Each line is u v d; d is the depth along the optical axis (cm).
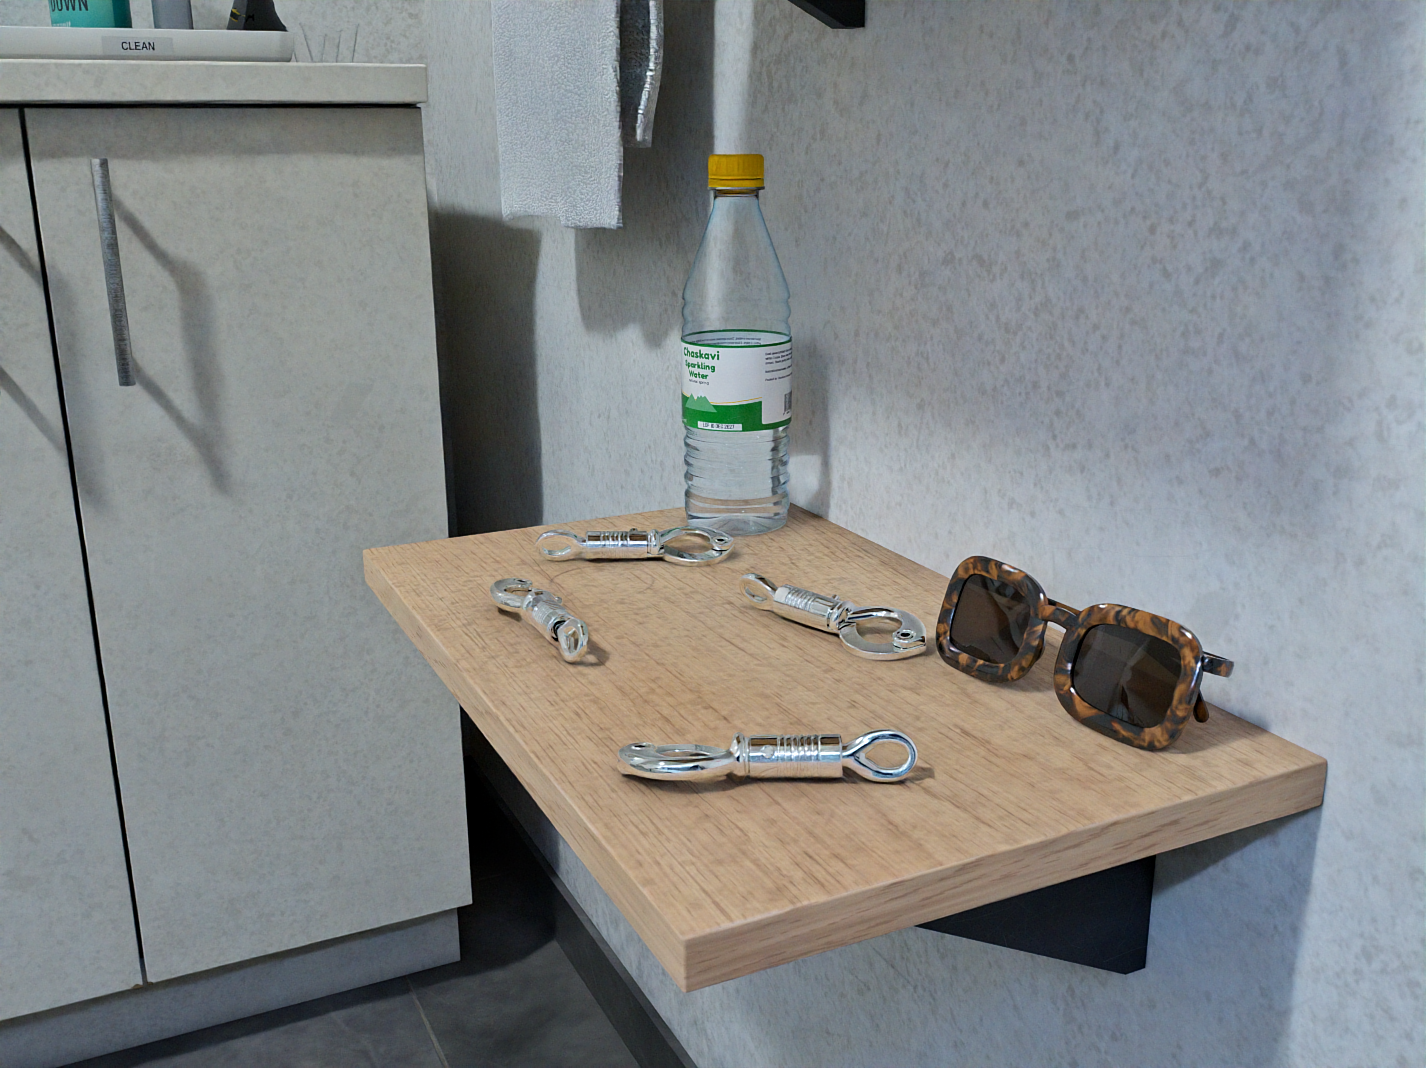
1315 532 51.0
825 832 46.6
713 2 88.5
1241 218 52.2
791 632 65.0
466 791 173.8
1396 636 48.4
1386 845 49.9
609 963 130.7
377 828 128.0
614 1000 130.8
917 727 54.7
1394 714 48.9
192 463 112.6
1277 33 49.6
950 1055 79.0
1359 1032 52.1
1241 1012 57.6
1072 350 61.8
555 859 146.0
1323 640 51.3
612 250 109.5
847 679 59.5
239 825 122.1
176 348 109.8
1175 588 57.9
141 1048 129.7
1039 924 58.9
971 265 67.6
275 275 111.7
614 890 45.7
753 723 55.2
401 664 124.9
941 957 78.5
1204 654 51.6
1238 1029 57.9
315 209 111.7
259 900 124.7
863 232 76.0
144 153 105.3
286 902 125.9
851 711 56.2
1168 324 56.3
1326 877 52.6
